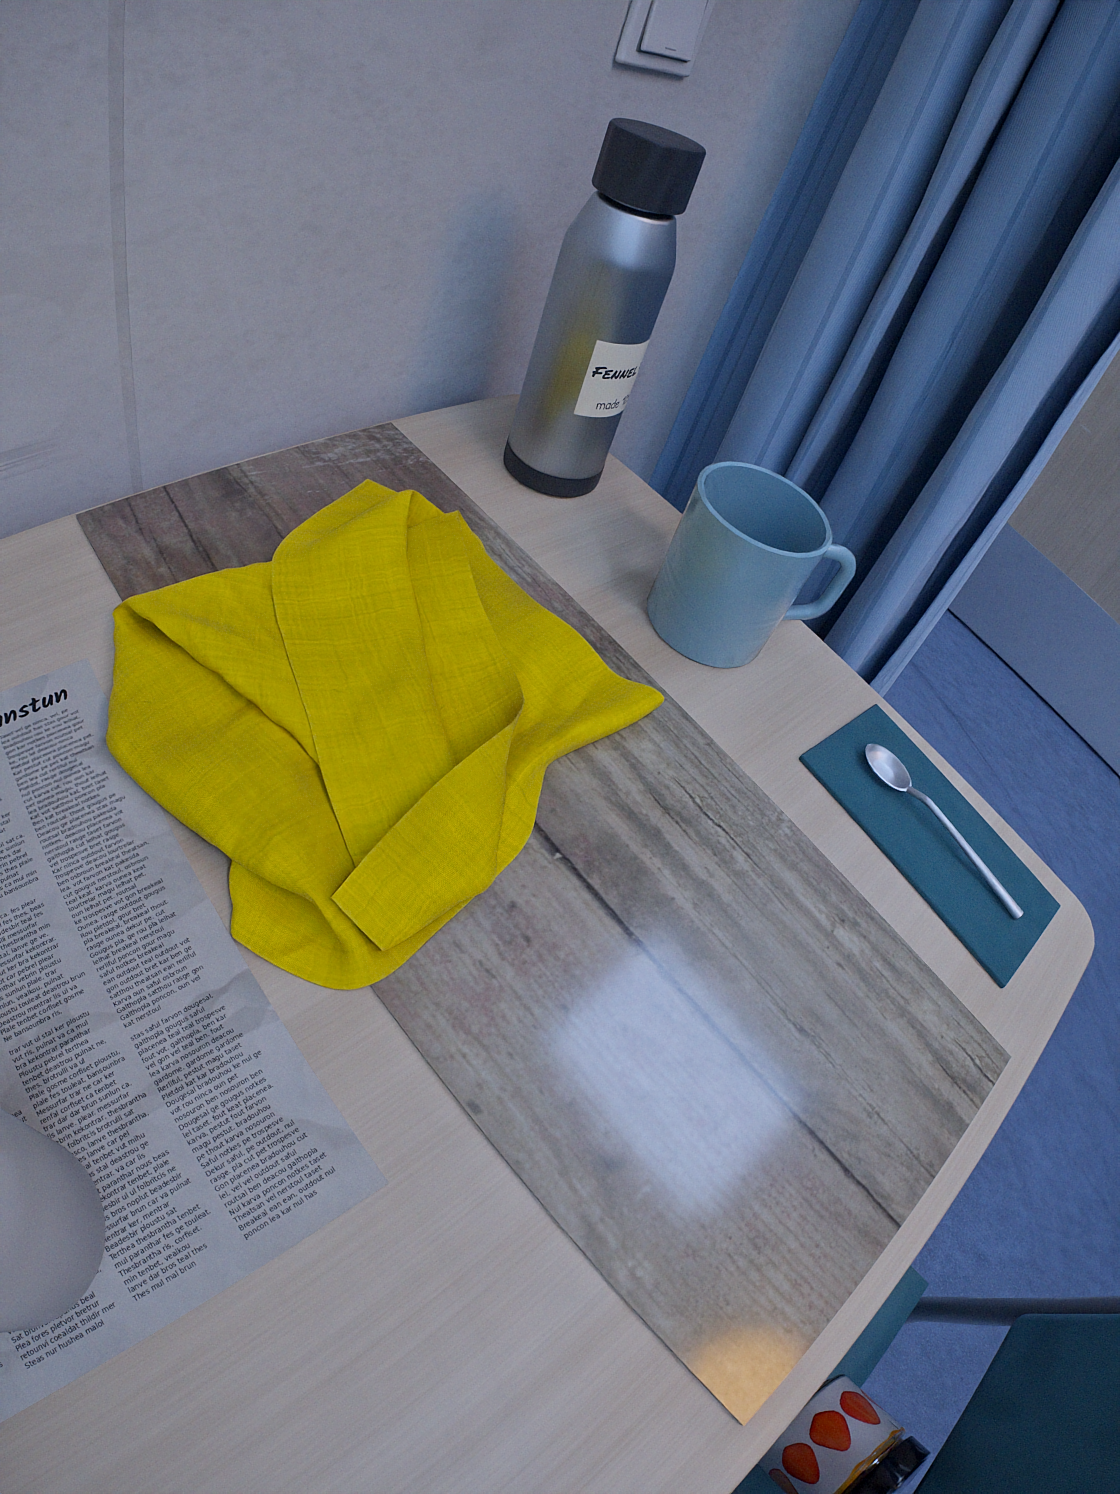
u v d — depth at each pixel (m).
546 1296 0.270
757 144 0.626
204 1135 0.273
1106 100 0.406
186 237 0.391
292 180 0.407
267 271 0.445
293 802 0.345
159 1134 0.268
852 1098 0.348
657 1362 0.262
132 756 0.347
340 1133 0.289
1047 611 1.790
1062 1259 1.025
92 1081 0.271
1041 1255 1.024
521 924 0.362
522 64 0.435
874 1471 0.367
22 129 0.286
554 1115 0.313
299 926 0.334
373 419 0.604
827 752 0.479
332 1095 0.297
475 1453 0.228
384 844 0.337
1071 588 1.721
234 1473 0.203
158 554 0.436
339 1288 0.253
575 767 0.423
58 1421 0.196
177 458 0.504
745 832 0.427
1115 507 1.564
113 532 0.437
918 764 0.496
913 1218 0.320
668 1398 0.254
